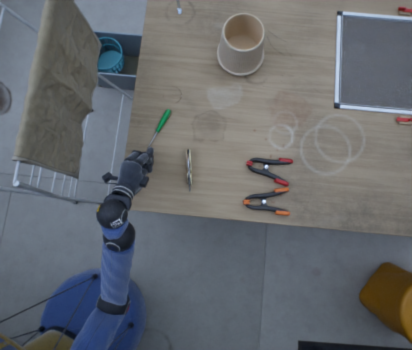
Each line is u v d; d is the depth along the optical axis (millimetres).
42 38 761
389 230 1017
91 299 1627
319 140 1068
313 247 1845
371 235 1856
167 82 1105
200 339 1761
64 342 1502
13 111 1992
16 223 1873
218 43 1130
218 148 1064
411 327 1398
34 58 750
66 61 875
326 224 1020
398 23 1142
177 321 1778
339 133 1072
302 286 1808
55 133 843
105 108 1994
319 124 1078
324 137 1070
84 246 1849
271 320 1777
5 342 925
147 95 1097
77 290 1635
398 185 1041
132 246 885
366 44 1128
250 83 1104
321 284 1810
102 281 977
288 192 1038
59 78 834
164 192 1039
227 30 1036
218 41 1132
